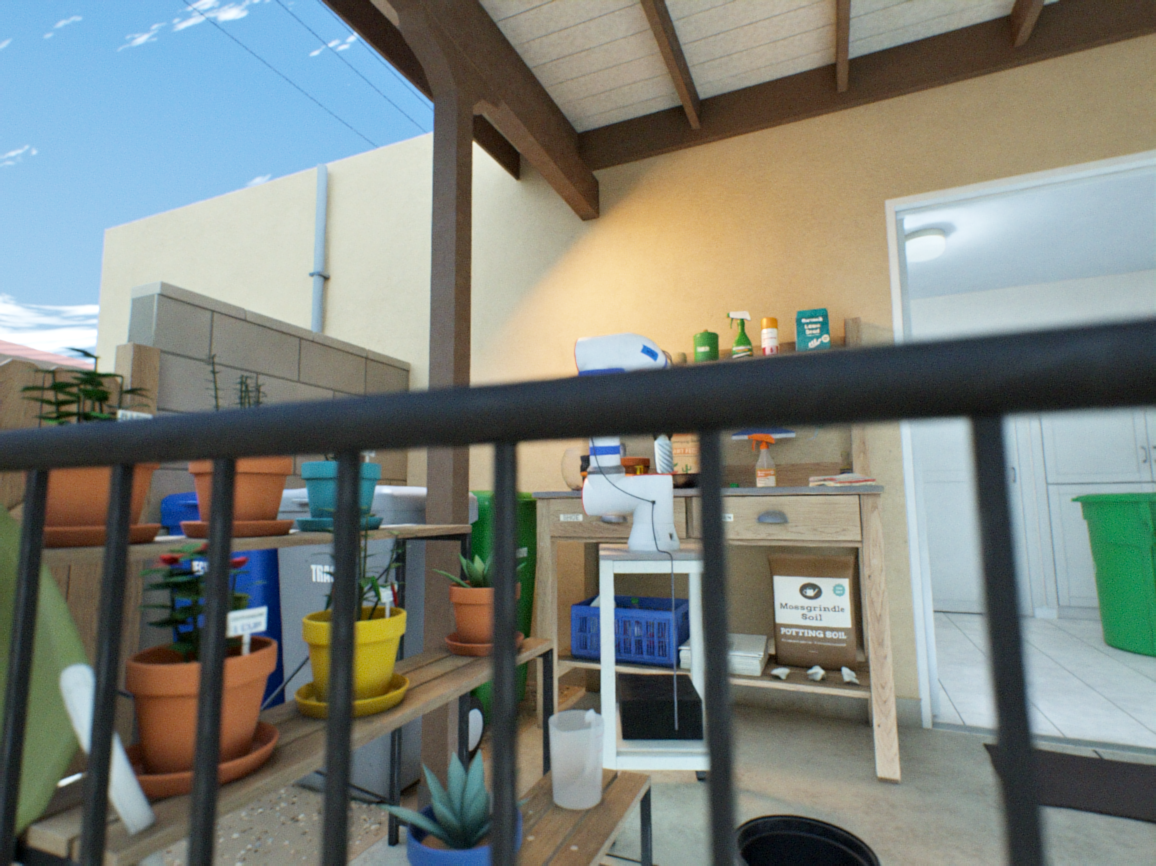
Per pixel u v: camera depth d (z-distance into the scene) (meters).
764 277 2.614
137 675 0.664
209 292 4.057
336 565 0.379
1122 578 3.323
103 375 0.802
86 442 0.474
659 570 1.540
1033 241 3.769
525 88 2.267
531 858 0.975
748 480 2.524
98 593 1.854
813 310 2.369
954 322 4.696
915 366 0.252
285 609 1.807
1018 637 0.239
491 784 0.322
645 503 1.696
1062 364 0.232
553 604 2.291
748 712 2.395
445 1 1.796
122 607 0.472
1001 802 0.242
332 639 0.375
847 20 2.125
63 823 0.599
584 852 0.990
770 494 1.980
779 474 2.478
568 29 2.317
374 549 1.681
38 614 0.632
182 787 0.648
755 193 2.666
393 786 1.491
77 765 1.783
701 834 1.517
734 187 2.706
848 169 2.522
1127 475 4.178
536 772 1.874
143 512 1.969
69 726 0.612
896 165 2.450
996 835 1.508
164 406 2.093
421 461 3.233
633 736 1.561
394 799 1.486
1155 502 3.198
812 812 1.622
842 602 2.147
